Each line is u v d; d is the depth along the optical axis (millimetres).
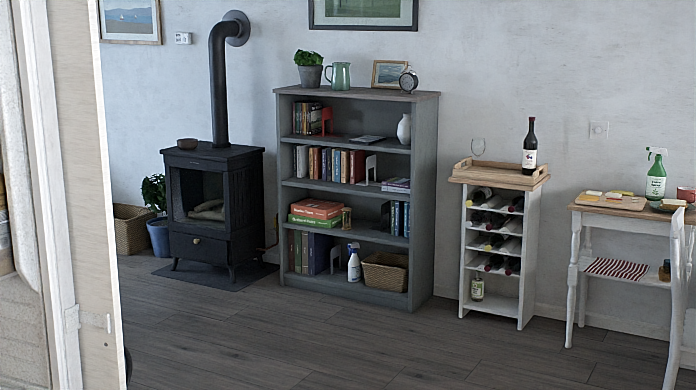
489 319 4113
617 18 3656
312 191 4710
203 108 5025
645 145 3717
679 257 2958
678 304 2745
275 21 4604
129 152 5444
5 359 1481
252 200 4700
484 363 3613
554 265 4072
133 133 5385
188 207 4873
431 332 3952
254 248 4780
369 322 4077
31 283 1363
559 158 3935
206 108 5012
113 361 1406
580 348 3771
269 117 4779
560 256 4046
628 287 3905
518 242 4078
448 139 4215
